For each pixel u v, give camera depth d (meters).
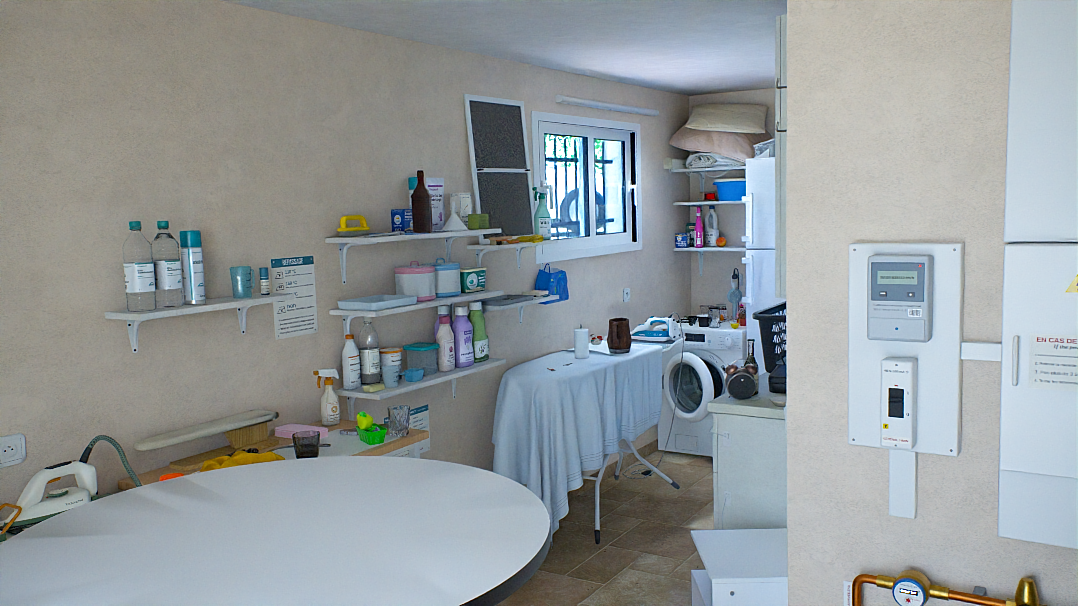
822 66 2.283
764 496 3.558
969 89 2.119
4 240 2.576
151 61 2.938
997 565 2.200
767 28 3.981
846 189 2.285
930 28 2.148
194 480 2.190
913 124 2.189
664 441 6.181
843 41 2.251
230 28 3.188
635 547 4.528
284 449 3.158
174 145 3.016
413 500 1.986
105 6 2.805
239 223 3.244
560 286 4.920
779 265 3.429
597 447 4.450
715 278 6.568
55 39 2.680
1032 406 2.020
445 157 4.211
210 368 3.161
